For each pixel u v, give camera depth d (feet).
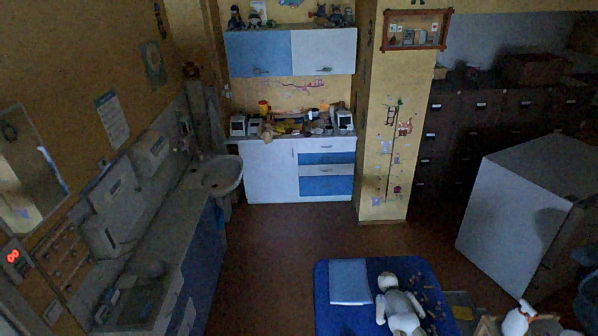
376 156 9.326
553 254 6.986
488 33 10.536
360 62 9.405
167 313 5.510
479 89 9.393
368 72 8.321
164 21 8.083
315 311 5.318
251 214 11.367
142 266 5.936
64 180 4.550
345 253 9.718
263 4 9.887
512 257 7.966
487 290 8.501
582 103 9.687
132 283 5.606
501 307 8.074
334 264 6.073
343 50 9.475
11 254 3.600
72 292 4.494
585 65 11.196
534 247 7.359
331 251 9.800
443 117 9.836
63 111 4.576
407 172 9.664
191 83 9.187
